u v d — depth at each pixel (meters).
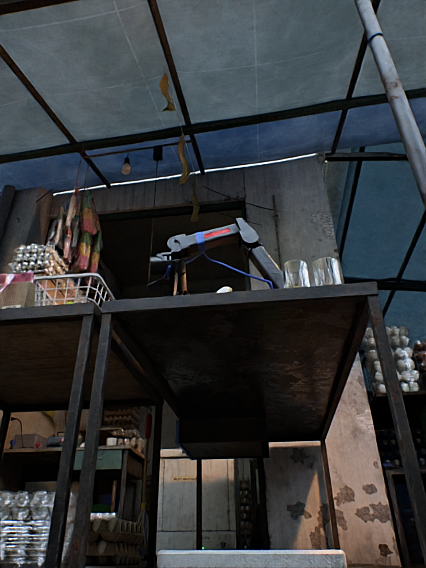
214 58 2.414
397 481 3.017
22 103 2.647
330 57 2.518
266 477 2.459
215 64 2.461
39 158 3.256
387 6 2.232
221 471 2.692
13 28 2.112
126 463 2.783
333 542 2.260
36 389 1.778
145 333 1.340
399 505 3.709
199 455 2.303
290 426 2.292
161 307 1.161
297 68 2.552
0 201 3.461
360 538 2.253
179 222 4.716
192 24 2.192
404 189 4.028
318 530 2.296
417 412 2.853
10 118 2.739
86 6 2.032
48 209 3.736
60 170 3.439
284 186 3.534
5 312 1.222
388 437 2.909
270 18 2.170
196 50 2.360
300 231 3.285
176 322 1.278
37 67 2.365
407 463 0.898
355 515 2.308
